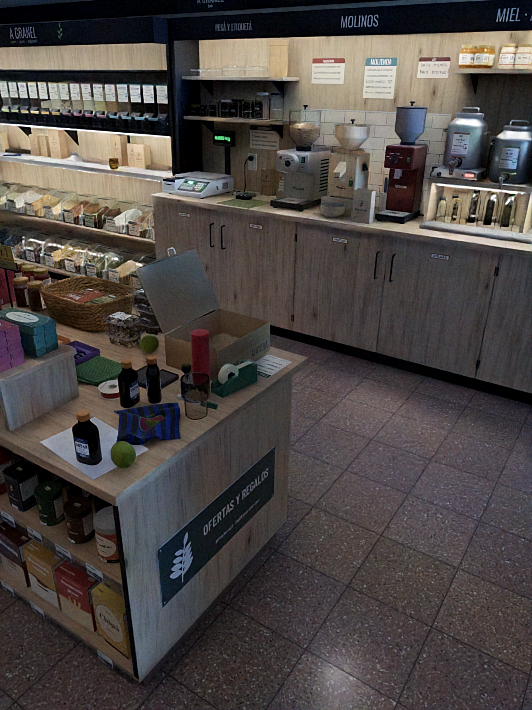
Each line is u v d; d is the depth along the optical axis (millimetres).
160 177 4355
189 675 1756
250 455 1860
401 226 3398
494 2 2894
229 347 1794
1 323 1503
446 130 3493
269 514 2104
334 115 3846
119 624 1635
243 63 4079
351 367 3700
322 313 3783
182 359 1845
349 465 2743
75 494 1740
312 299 3787
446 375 3523
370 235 3399
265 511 2068
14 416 1524
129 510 1397
